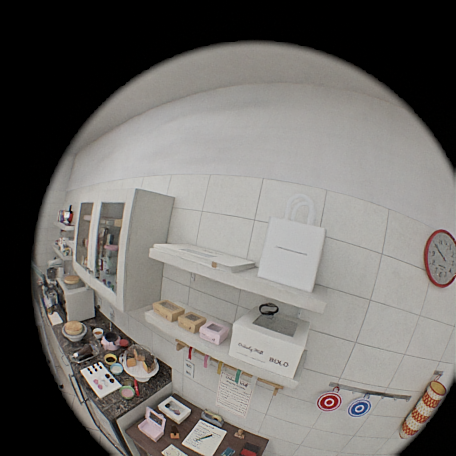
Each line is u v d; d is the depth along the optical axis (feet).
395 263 2.428
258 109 2.835
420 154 1.975
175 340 3.635
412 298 2.359
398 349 2.483
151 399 3.477
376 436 2.632
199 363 3.788
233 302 3.362
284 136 2.768
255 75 2.474
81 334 3.794
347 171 2.525
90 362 3.359
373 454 2.642
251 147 2.976
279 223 2.320
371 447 2.668
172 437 2.850
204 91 3.143
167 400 3.698
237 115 2.979
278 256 2.367
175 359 4.027
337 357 2.859
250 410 3.521
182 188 3.502
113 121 3.971
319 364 2.969
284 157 2.821
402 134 2.034
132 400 3.023
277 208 2.955
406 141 2.035
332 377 2.910
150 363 3.676
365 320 2.666
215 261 2.430
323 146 2.588
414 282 2.329
